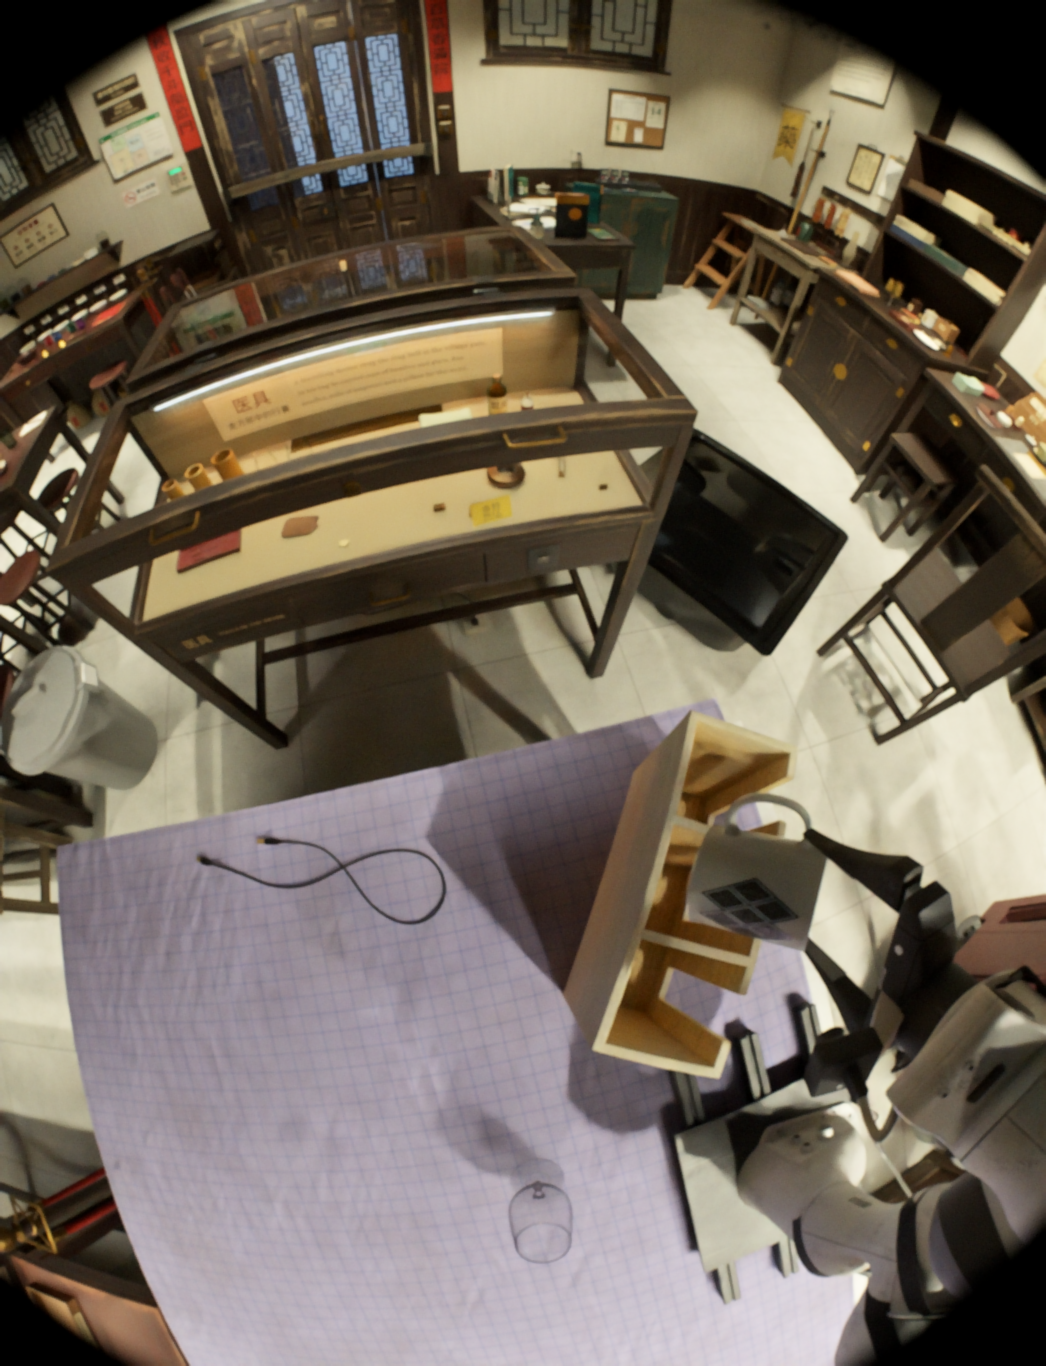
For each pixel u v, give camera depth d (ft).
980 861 4.462
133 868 2.294
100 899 2.217
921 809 4.802
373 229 7.618
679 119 5.651
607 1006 1.290
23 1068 3.661
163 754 5.366
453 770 2.489
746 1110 1.677
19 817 4.289
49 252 5.049
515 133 6.010
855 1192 1.032
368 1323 1.288
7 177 3.110
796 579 4.807
